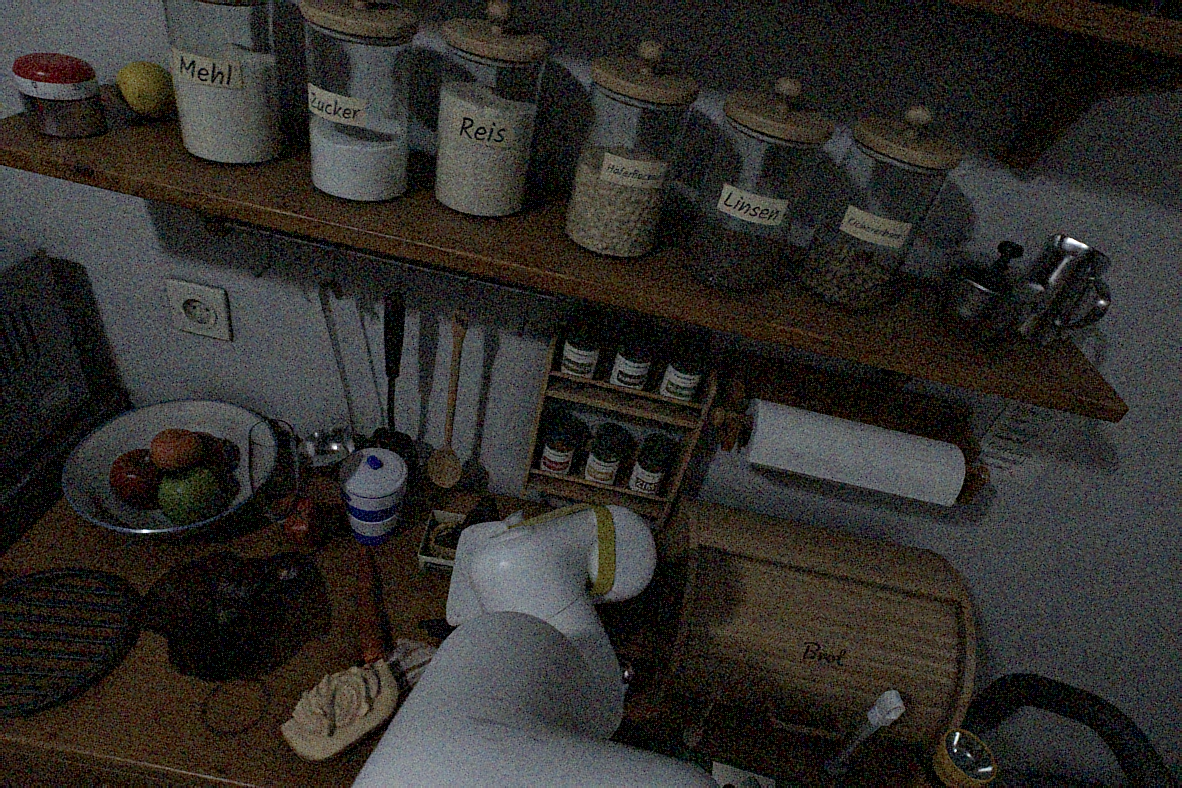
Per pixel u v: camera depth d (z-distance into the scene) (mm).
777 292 688
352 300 910
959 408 890
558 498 1084
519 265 629
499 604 478
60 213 880
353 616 873
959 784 708
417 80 737
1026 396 650
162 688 760
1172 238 748
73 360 946
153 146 672
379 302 908
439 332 925
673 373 864
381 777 231
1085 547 1025
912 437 836
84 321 980
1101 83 594
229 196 623
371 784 231
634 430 988
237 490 963
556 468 973
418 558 932
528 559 478
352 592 899
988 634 1165
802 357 887
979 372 642
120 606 804
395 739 247
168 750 714
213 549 907
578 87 724
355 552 948
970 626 841
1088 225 750
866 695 833
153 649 791
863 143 611
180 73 620
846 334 648
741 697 847
